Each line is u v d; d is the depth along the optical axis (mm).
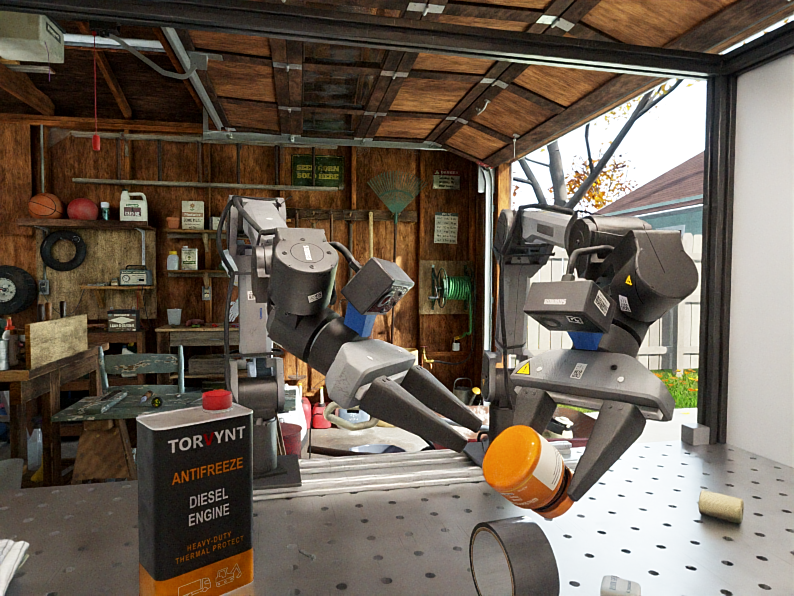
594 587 598
